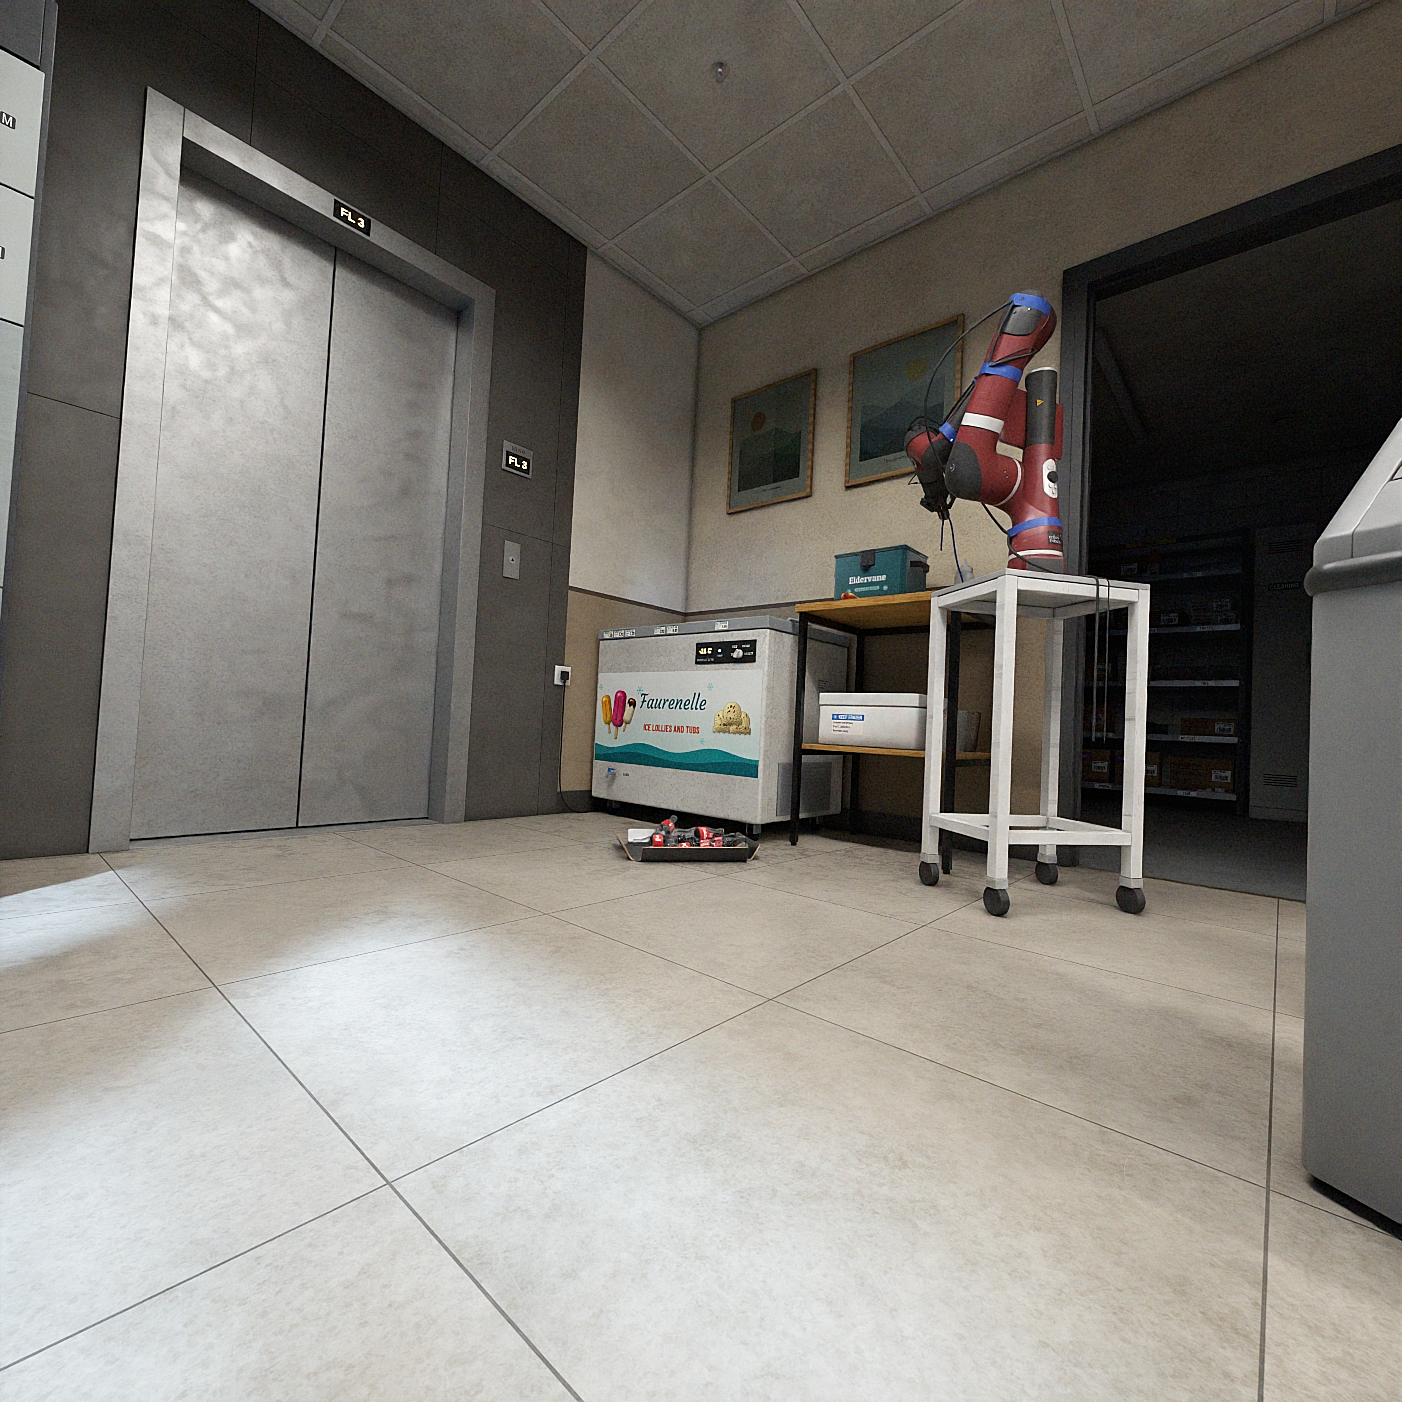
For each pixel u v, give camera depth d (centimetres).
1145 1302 51.4
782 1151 67.6
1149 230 224.2
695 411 360.9
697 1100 76.0
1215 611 456.2
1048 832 164.7
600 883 174.3
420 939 124.9
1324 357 344.6
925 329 273.1
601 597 313.6
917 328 277.9
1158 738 467.7
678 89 226.6
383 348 248.8
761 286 325.7
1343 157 192.9
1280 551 426.6
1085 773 503.5
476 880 171.1
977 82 219.1
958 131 237.1
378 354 247.5
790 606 312.6
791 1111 74.7
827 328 307.5
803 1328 47.7
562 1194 60.0
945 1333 47.9
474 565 263.1
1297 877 230.8
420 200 245.7
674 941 130.9
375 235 232.8
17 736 169.8
